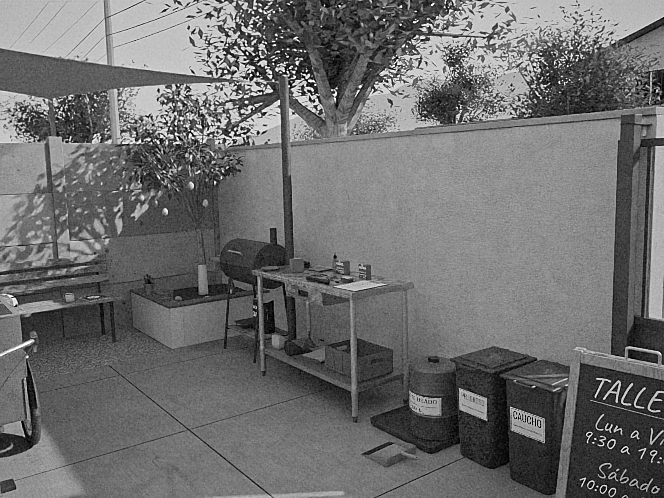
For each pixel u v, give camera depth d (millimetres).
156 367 5211
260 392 4560
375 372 4105
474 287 4104
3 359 3316
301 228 5743
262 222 6325
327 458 3491
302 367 4423
